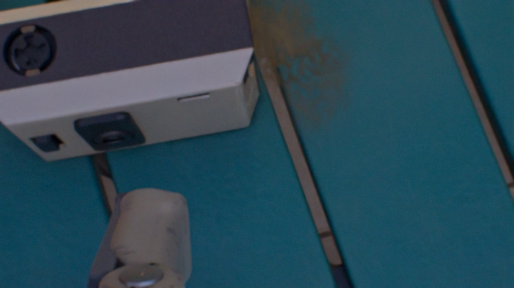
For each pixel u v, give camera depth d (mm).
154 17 347
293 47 404
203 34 345
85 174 396
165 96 340
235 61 341
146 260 130
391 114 395
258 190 390
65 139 369
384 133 393
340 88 399
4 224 393
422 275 378
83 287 384
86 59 345
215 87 340
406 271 379
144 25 347
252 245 385
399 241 382
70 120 347
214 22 345
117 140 374
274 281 381
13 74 345
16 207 394
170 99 342
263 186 391
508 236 380
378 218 385
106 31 347
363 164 391
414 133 393
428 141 391
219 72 341
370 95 398
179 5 348
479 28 402
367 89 398
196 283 382
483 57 399
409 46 402
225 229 387
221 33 344
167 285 120
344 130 395
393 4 407
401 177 388
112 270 128
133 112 350
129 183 394
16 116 341
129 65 343
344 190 388
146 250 134
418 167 389
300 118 397
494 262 378
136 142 382
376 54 402
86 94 341
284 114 1143
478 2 405
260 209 388
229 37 344
